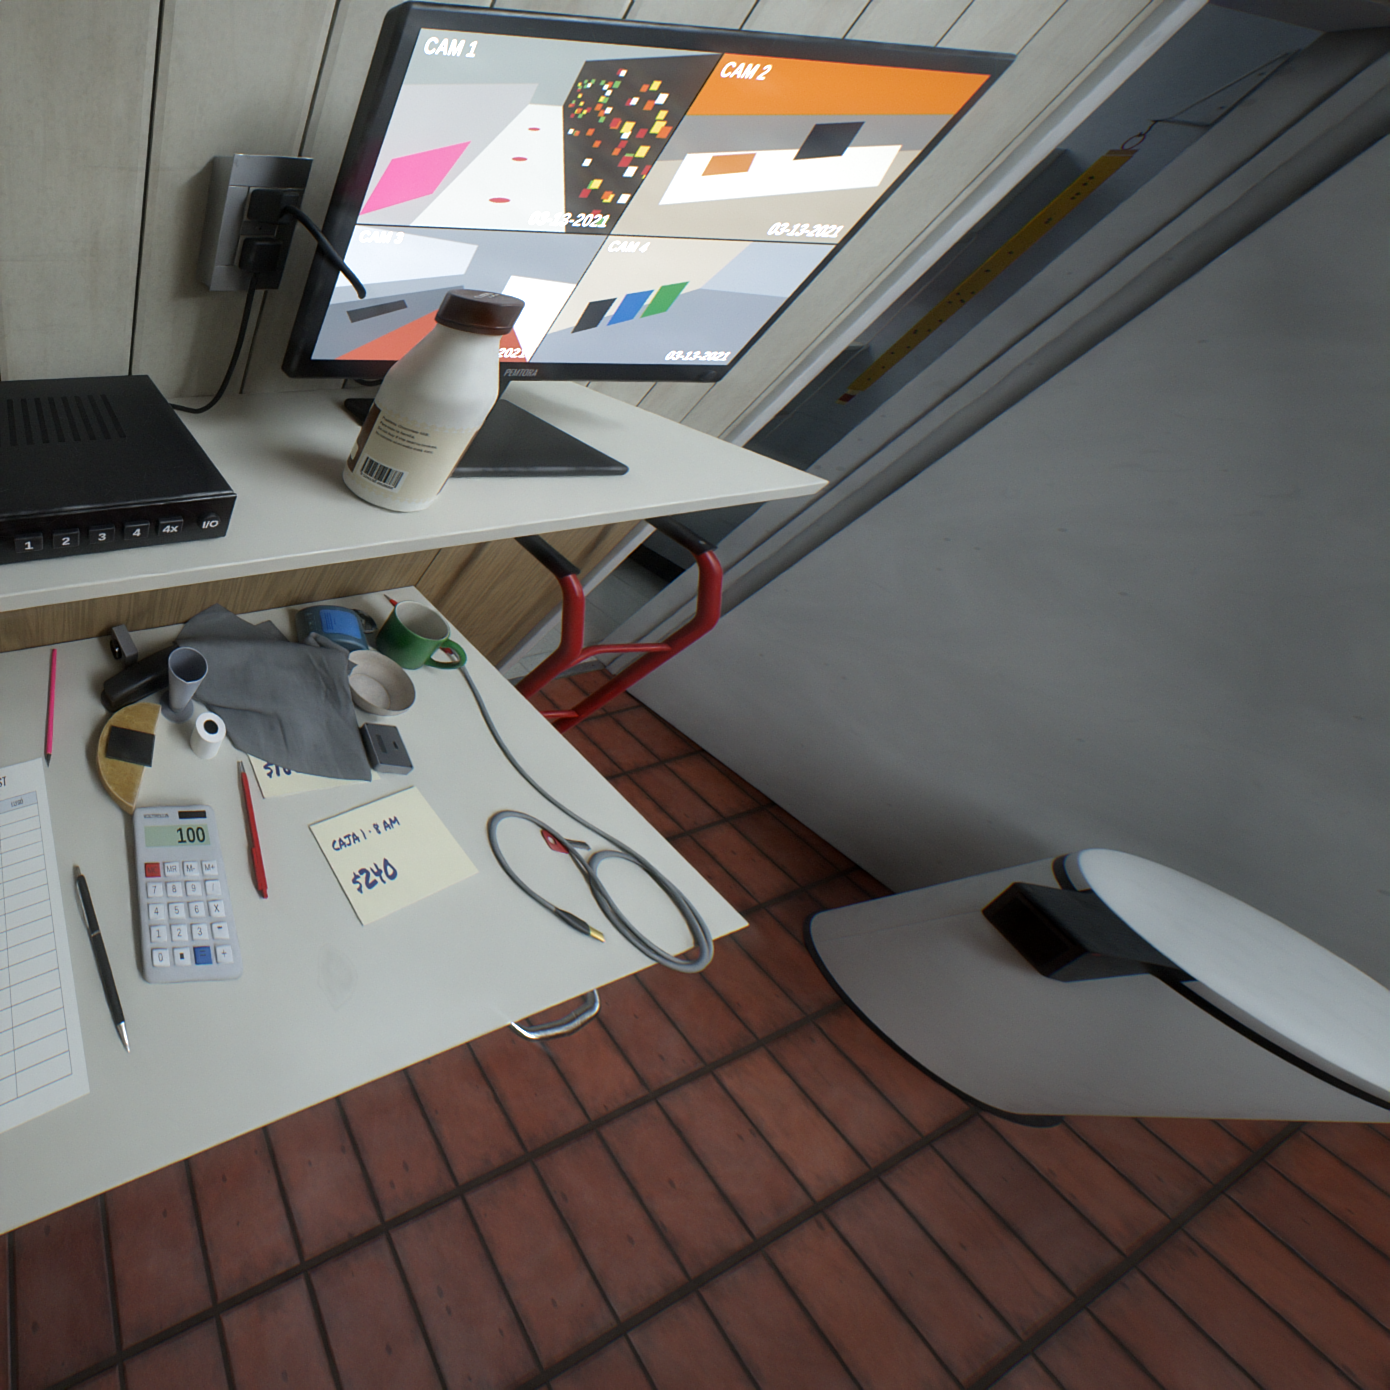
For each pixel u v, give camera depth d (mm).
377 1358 729
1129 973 785
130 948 480
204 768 627
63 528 291
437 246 354
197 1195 838
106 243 424
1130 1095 814
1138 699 941
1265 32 1103
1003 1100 931
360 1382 714
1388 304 736
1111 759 973
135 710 665
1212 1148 928
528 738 680
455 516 370
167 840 545
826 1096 961
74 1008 444
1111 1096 830
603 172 332
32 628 744
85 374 498
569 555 999
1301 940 780
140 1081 411
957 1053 949
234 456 433
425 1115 921
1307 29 1068
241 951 482
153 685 716
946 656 1124
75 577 299
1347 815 806
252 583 802
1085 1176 894
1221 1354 760
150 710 665
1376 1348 769
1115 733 965
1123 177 1254
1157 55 1206
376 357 407
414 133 309
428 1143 893
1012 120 563
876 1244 827
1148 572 916
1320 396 781
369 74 303
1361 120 751
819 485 441
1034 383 1007
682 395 748
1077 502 965
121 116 370
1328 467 783
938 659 1134
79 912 501
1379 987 737
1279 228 789
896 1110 951
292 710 669
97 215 409
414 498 358
